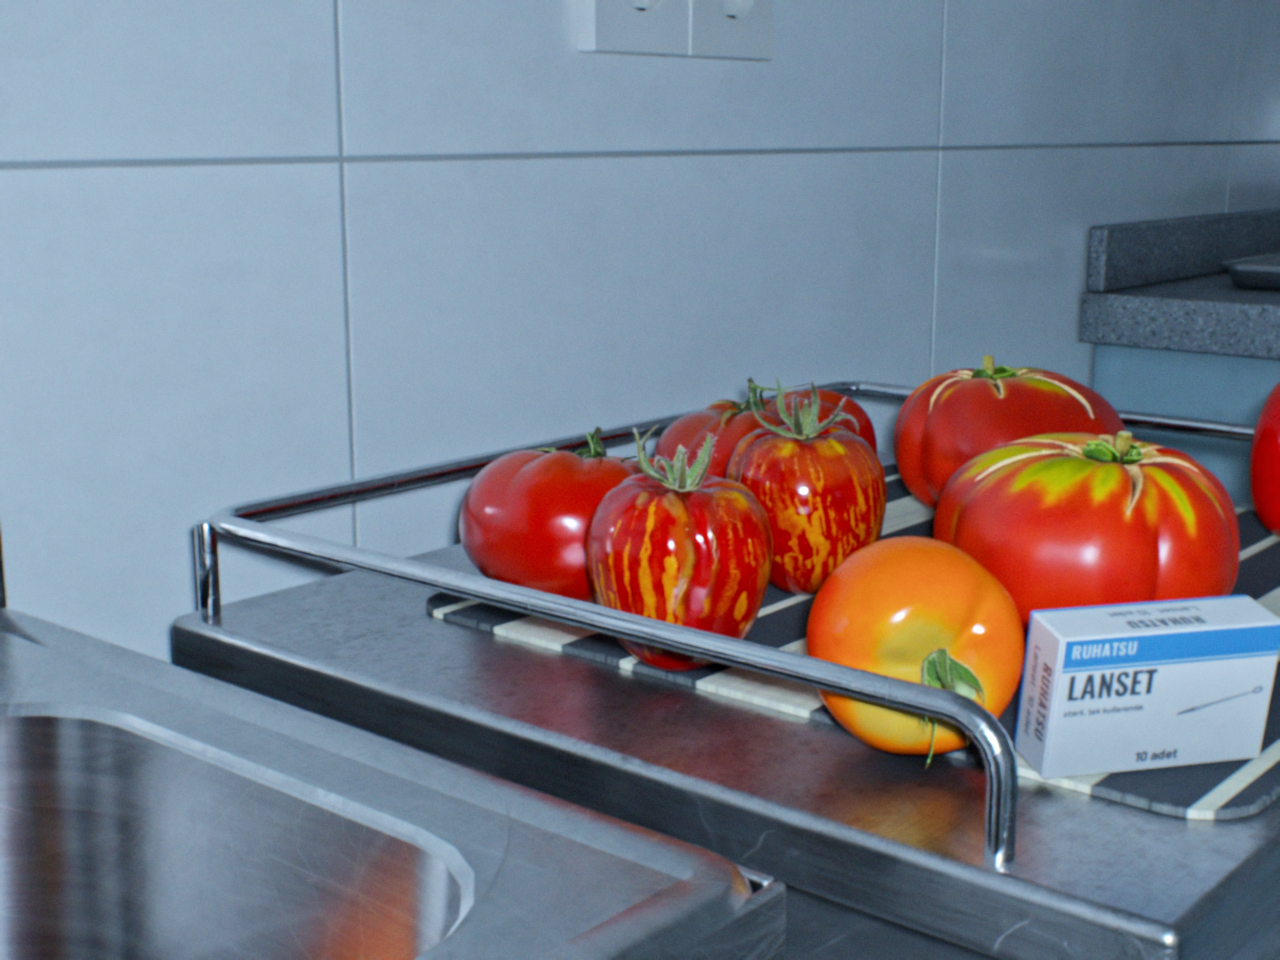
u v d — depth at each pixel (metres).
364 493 0.653
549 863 0.397
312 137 0.702
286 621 0.599
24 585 0.628
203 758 0.471
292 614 0.608
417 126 0.746
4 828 0.508
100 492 0.647
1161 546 0.523
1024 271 1.205
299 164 0.699
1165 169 1.369
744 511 0.514
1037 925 0.390
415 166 0.748
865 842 0.419
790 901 0.469
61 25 0.609
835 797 0.442
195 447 0.678
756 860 0.443
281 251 0.698
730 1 0.901
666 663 0.526
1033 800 0.440
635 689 0.527
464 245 0.778
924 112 1.072
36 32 0.602
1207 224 1.408
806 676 0.431
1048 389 0.705
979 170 1.135
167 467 0.669
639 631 0.467
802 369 1.005
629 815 0.471
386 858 0.423
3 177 0.600
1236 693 0.452
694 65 0.888
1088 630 0.438
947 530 0.573
